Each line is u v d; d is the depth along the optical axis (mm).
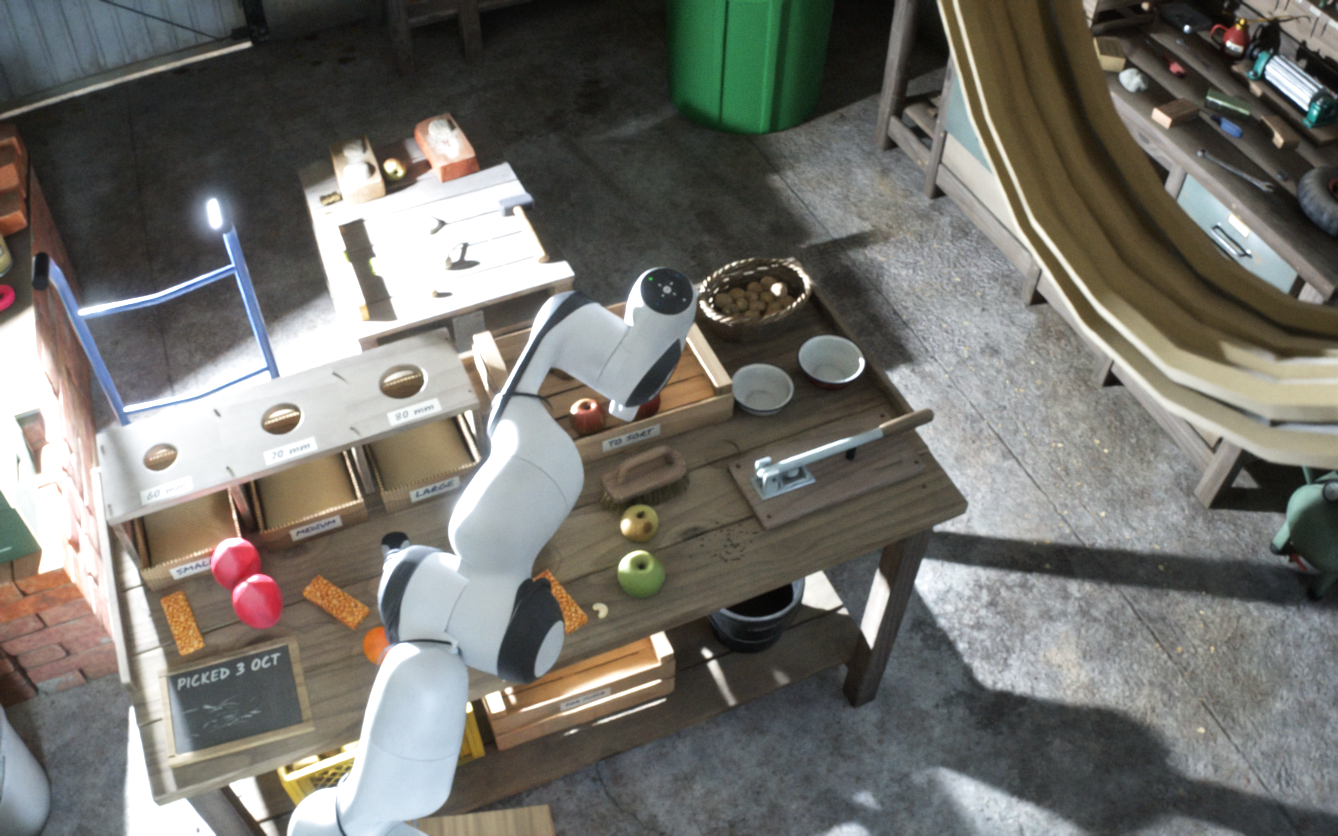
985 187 3556
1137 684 2648
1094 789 2467
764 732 2568
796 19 3754
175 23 4366
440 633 1216
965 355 3382
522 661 1205
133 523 1899
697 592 1878
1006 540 2934
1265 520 2983
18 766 2208
